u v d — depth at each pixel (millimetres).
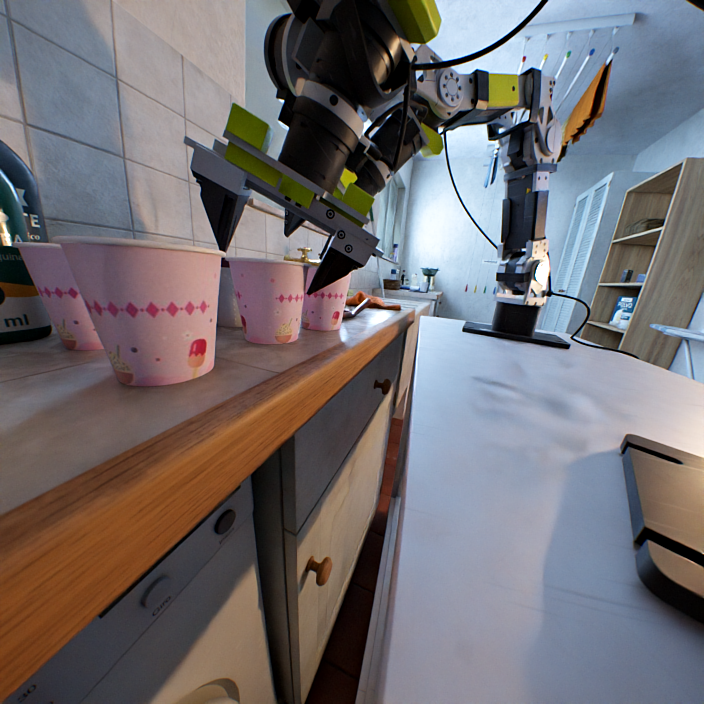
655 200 1733
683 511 97
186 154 592
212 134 642
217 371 180
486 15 1168
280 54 199
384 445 809
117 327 130
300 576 305
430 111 310
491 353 381
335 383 234
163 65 498
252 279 228
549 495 117
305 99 175
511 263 491
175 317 141
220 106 643
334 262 252
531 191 420
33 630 56
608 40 1185
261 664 331
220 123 655
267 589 332
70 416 112
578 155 2339
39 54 336
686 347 1202
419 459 137
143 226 540
